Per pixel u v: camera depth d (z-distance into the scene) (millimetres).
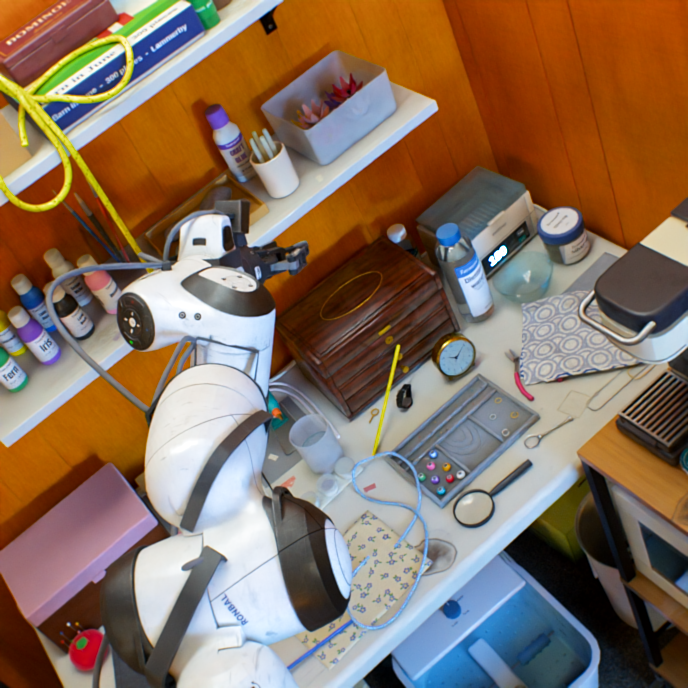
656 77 1459
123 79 1307
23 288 1523
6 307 1600
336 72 1749
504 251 1889
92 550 1635
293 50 1684
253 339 1157
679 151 1529
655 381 1469
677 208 1330
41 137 1346
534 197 2010
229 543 839
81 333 1520
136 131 1593
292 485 1739
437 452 1662
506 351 1761
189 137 1648
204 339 1149
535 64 1695
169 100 1601
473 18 1760
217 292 1146
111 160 1591
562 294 1778
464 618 2106
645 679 2045
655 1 1357
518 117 1856
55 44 1355
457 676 2165
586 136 1712
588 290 1782
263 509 854
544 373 1682
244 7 1380
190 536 861
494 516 1544
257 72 1665
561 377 1676
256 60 1655
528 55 1695
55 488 1800
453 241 1711
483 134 1997
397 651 2108
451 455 1647
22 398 1491
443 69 1873
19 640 1903
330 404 1835
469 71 1893
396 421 1748
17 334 1553
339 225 1897
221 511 859
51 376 1500
